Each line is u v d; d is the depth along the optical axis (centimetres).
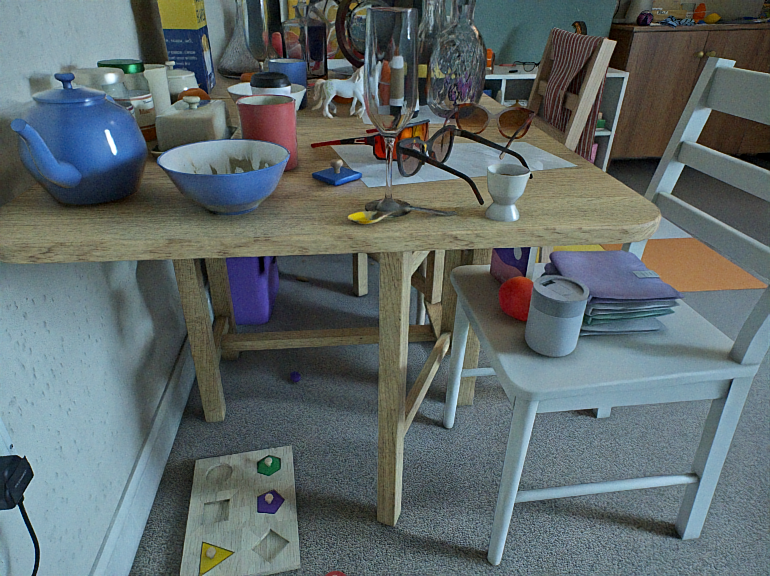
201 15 125.7
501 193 59.3
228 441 128.2
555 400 83.8
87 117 58.7
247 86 104.6
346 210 63.4
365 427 132.5
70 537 82.0
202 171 65.8
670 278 202.3
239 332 168.4
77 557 84.0
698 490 99.8
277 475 117.8
